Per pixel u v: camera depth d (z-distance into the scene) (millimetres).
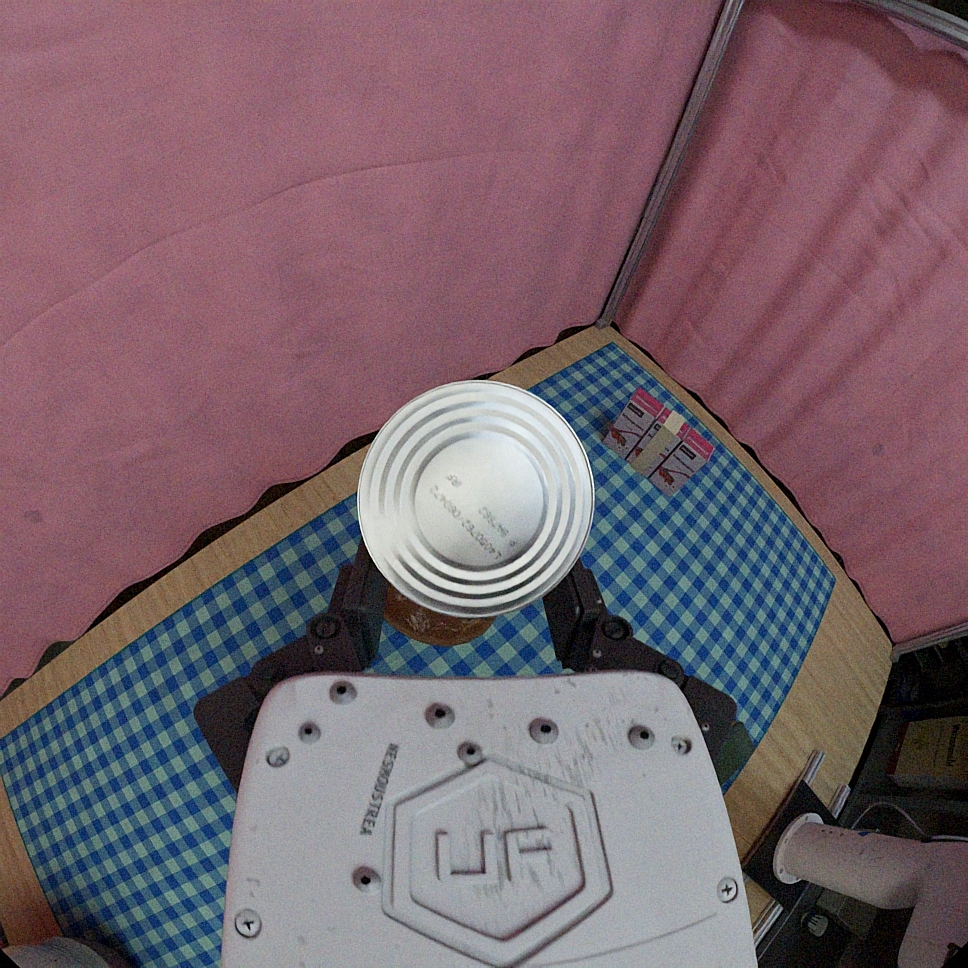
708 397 741
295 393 420
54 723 278
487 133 310
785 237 435
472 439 123
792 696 461
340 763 58
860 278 363
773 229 441
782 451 644
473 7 174
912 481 416
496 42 217
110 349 222
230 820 299
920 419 369
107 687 339
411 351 516
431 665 453
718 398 717
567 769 60
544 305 662
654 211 571
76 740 281
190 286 251
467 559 124
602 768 60
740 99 334
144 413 293
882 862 158
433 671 450
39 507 235
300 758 58
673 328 718
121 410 272
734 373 659
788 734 427
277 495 750
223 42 111
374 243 350
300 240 295
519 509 126
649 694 76
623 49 274
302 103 191
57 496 248
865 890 151
